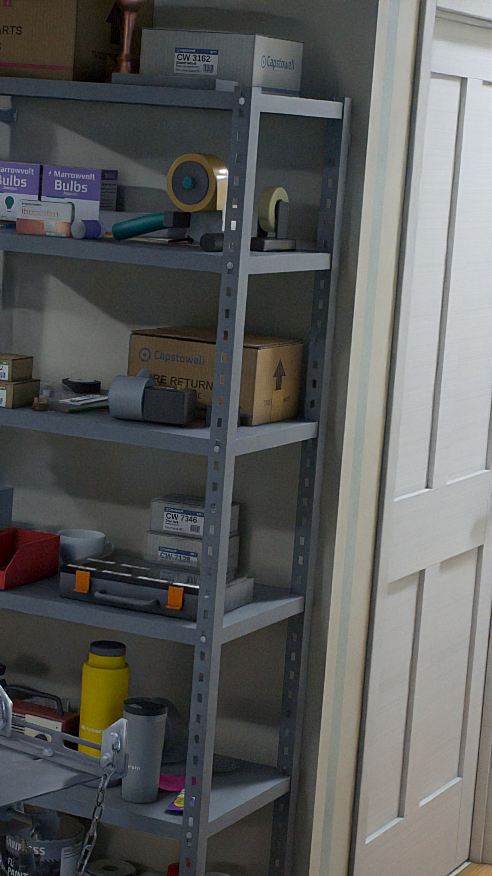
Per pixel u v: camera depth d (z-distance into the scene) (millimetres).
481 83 4622
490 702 5171
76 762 3320
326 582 4086
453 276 4621
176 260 3667
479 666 5122
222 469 3663
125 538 4278
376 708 4342
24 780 3221
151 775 3868
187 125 4124
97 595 3812
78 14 3824
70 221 3821
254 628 3864
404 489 4559
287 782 4093
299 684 4076
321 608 4096
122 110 4186
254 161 3610
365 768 4330
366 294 4047
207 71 3776
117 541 4288
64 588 3880
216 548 3684
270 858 4140
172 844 4299
